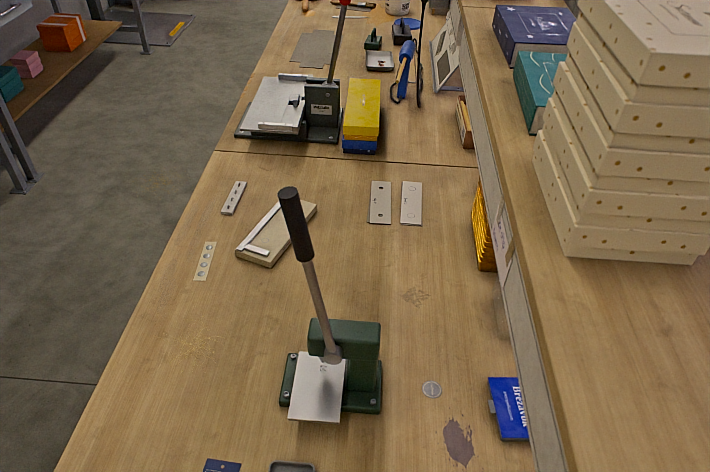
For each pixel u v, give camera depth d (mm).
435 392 902
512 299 605
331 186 1339
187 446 819
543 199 630
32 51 3223
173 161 2975
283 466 796
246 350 956
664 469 387
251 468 796
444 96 1729
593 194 495
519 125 762
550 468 451
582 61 538
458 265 1137
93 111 3370
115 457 802
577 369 451
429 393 900
